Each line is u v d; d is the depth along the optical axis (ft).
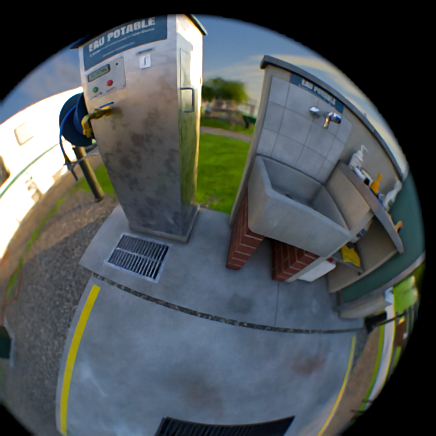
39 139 3.102
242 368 1.891
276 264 2.731
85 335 2.124
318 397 0.959
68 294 2.560
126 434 0.907
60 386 1.263
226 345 2.154
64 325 2.165
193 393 1.671
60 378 1.400
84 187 4.869
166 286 2.745
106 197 4.289
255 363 1.914
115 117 1.058
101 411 1.192
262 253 3.116
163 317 2.438
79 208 4.104
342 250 1.518
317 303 2.380
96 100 0.771
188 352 2.109
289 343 2.022
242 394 1.582
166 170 1.729
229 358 2.020
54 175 5.806
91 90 0.597
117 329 2.272
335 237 1.098
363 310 1.239
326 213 1.443
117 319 2.374
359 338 1.417
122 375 1.793
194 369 1.937
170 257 3.070
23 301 2.222
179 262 3.010
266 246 3.217
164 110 0.976
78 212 3.991
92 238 3.380
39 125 2.383
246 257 2.379
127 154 1.588
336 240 1.119
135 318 2.408
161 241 3.280
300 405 1.038
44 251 3.179
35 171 4.135
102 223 3.646
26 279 2.615
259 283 2.746
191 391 1.695
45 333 1.940
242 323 2.365
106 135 1.307
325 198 1.448
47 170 5.043
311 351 1.802
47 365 1.480
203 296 2.644
